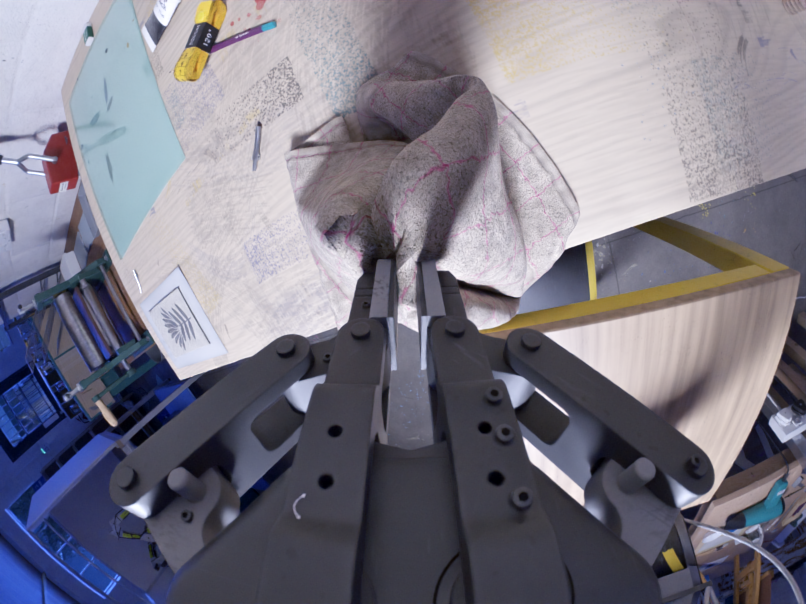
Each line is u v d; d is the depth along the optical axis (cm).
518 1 13.9
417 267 10.0
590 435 5.1
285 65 20.4
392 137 20.9
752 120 10.9
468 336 7.0
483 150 10.2
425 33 17.0
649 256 90.1
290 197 26.1
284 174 25.2
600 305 23.2
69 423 224.0
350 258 10.6
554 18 13.8
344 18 17.5
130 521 148.7
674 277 89.4
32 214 49.1
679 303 18.2
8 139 23.3
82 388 56.4
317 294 30.1
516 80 17.1
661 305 19.1
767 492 38.3
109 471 152.3
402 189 9.2
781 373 60.0
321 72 20.2
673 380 20.8
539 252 21.6
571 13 13.2
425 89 13.6
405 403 154.6
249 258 30.6
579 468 5.6
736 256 19.9
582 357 22.7
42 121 29.3
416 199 9.3
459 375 6.0
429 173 9.2
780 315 14.2
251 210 27.9
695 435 22.3
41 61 17.7
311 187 21.8
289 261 29.3
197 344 40.5
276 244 28.8
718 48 9.5
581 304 24.6
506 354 6.8
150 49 21.2
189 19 18.9
